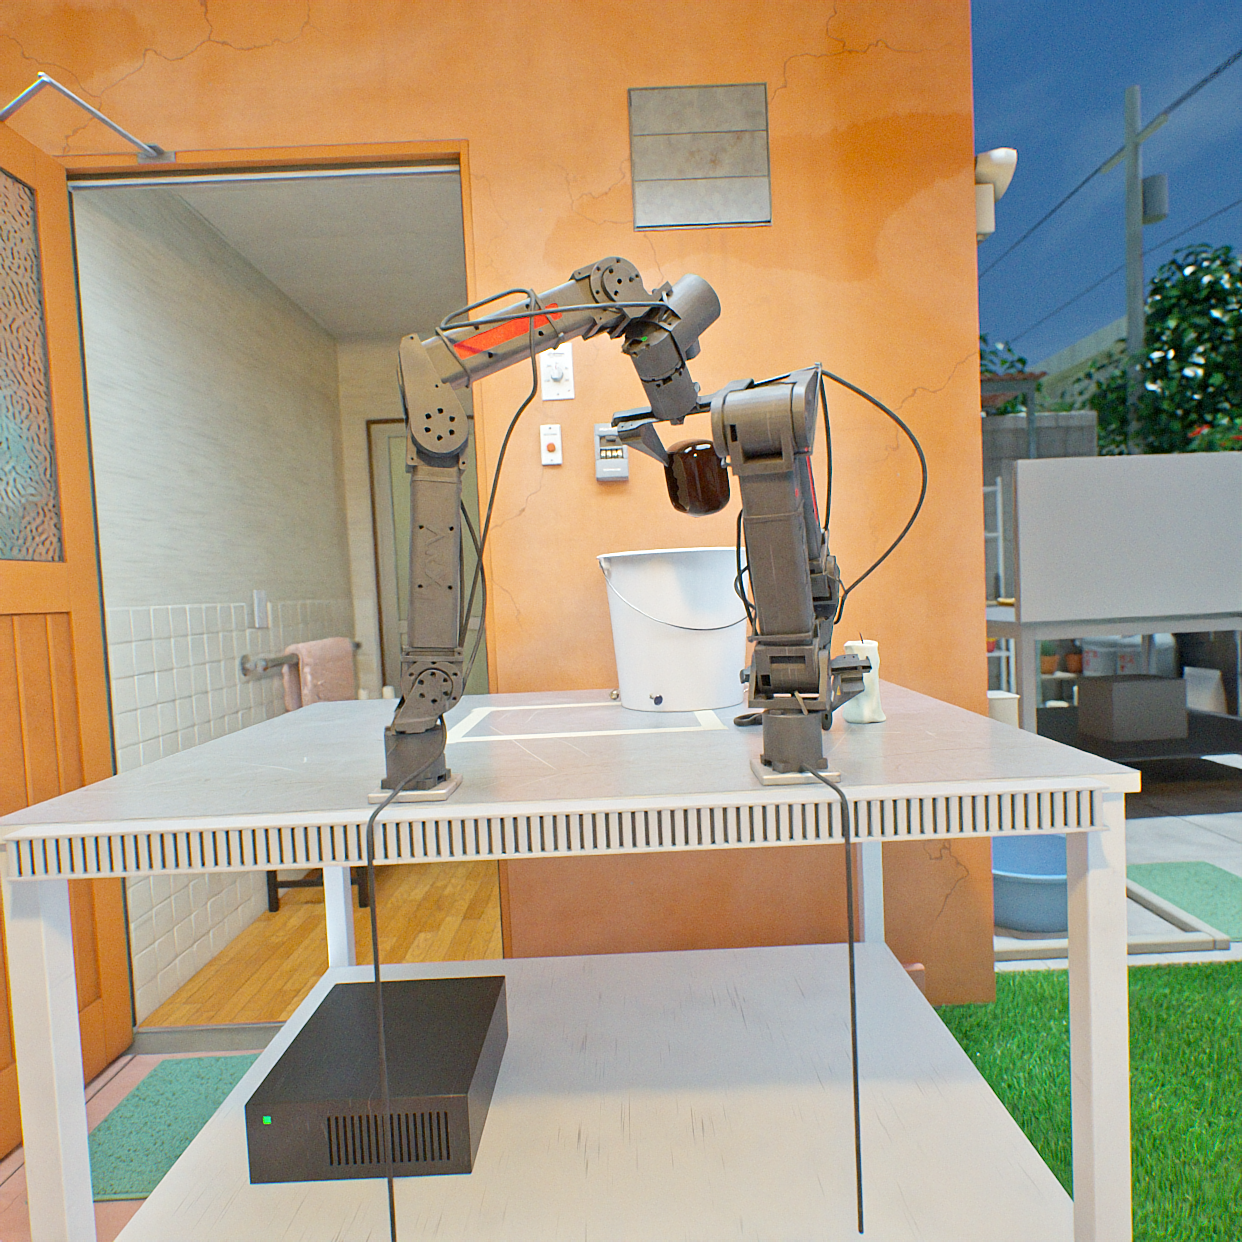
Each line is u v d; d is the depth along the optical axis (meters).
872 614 1.734
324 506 3.187
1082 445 5.704
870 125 1.686
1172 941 1.961
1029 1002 1.764
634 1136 1.064
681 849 0.747
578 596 1.725
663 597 1.258
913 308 1.704
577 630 1.729
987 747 0.916
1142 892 2.252
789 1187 0.961
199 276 2.295
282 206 2.282
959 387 1.713
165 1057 1.711
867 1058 1.212
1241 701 4.261
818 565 0.877
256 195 2.214
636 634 1.290
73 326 1.666
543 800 0.777
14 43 1.659
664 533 1.721
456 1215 0.942
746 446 0.714
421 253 2.636
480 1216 0.939
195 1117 1.493
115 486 1.865
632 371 1.704
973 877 1.763
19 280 1.538
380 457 3.465
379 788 0.812
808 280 1.699
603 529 1.719
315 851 0.747
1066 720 3.819
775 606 0.786
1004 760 0.850
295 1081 1.046
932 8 1.676
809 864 1.758
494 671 1.733
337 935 1.596
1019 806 0.747
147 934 1.894
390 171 1.715
